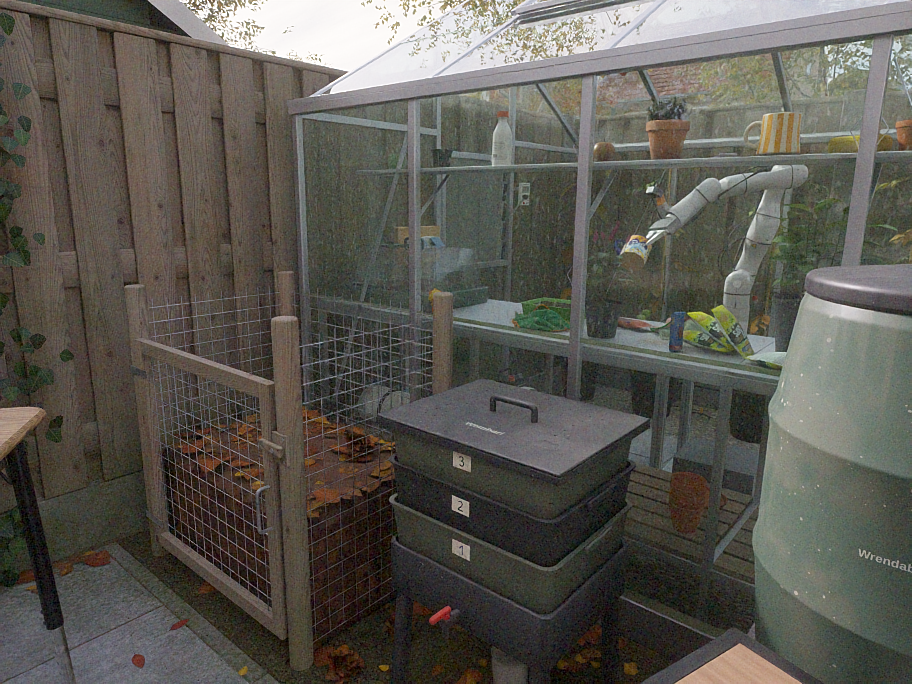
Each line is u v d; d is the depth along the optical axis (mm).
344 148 2862
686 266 3593
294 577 1608
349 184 2915
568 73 1634
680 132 1582
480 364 3923
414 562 1467
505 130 1930
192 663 1693
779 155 1389
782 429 987
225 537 1837
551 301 2367
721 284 3884
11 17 1774
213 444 2108
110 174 2121
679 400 3980
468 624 1380
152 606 1927
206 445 2117
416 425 1384
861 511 862
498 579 1316
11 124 1889
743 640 722
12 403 2025
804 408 946
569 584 1307
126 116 2132
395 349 3314
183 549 2034
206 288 2446
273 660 1708
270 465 1577
